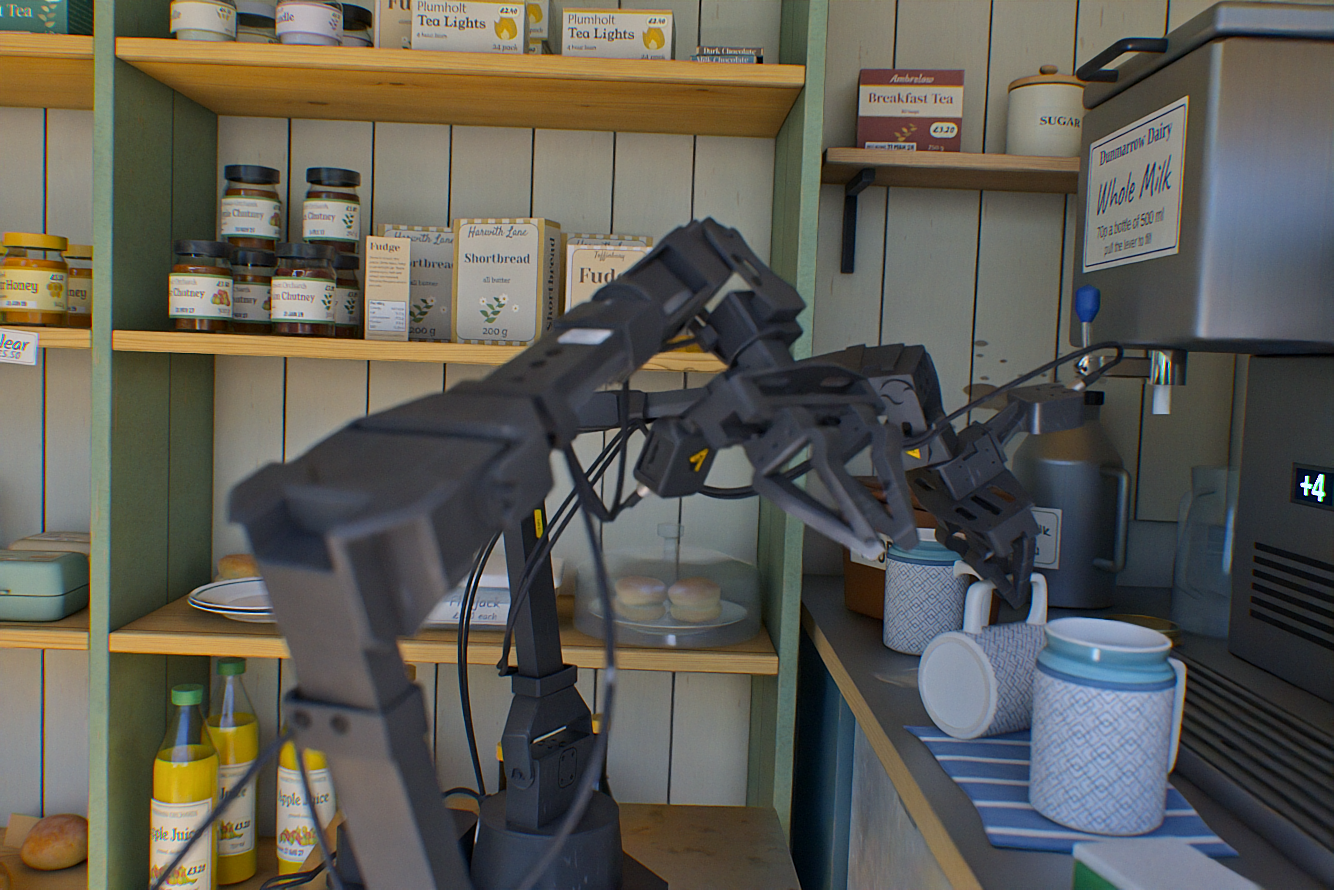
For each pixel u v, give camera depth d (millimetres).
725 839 1199
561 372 562
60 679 1647
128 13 1320
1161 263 1019
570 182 1609
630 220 1613
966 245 1623
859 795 1238
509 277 1393
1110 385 1637
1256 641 1207
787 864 1144
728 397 632
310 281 1319
